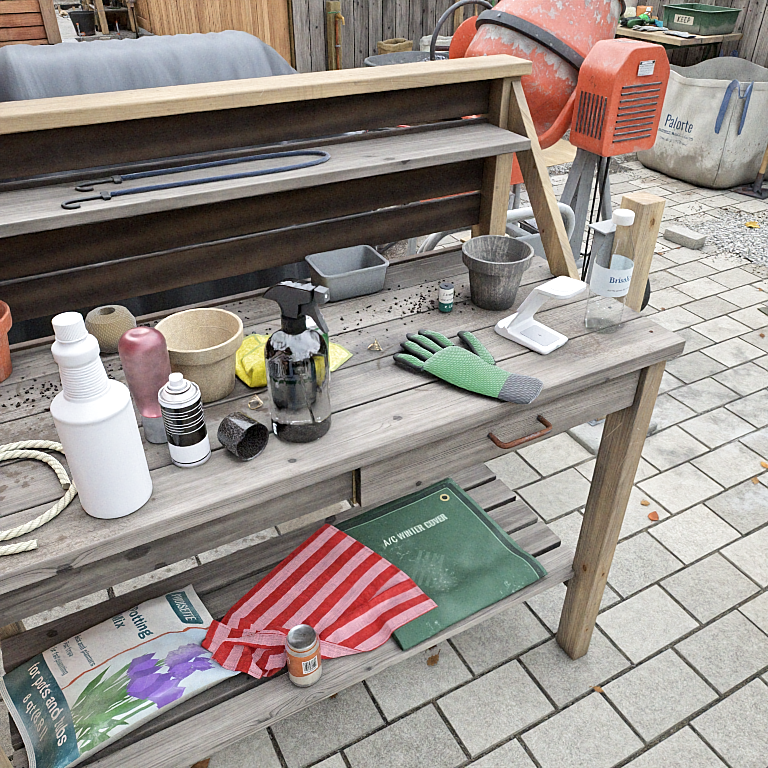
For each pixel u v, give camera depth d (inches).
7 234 38.50
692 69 194.35
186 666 52.40
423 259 58.29
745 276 138.61
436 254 61.06
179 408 34.34
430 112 53.82
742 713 63.23
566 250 54.26
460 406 41.17
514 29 100.66
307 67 235.58
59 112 39.89
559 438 95.82
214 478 35.87
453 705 63.72
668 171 187.71
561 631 67.91
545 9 99.90
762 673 66.77
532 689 65.05
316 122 49.81
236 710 51.97
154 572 76.26
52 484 35.44
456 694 64.62
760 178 176.60
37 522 32.75
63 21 431.14
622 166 197.59
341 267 54.53
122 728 49.28
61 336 28.91
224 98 43.87
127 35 389.85
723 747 60.69
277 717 51.76
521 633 70.09
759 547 79.67
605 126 94.32
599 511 57.61
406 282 54.70
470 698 64.29
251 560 63.88
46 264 45.75
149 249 48.55
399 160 48.14
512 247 51.67
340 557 64.02
